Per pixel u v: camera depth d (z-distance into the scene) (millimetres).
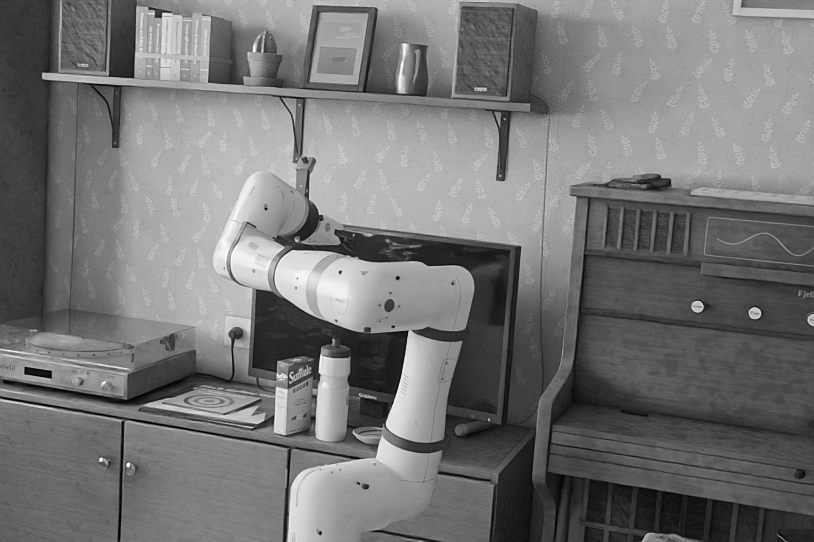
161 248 3250
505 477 2606
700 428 2456
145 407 2830
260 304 2986
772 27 2660
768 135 2688
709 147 2735
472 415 2736
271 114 3095
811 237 2416
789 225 2427
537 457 2419
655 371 2563
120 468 2835
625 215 2535
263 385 3173
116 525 2856
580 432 2387
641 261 2546
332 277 2002
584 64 2809
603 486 2582
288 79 3067
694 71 2727
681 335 2535
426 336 2102
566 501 2543
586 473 2393
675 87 2745
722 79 2708
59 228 3353
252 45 3091
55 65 3298
